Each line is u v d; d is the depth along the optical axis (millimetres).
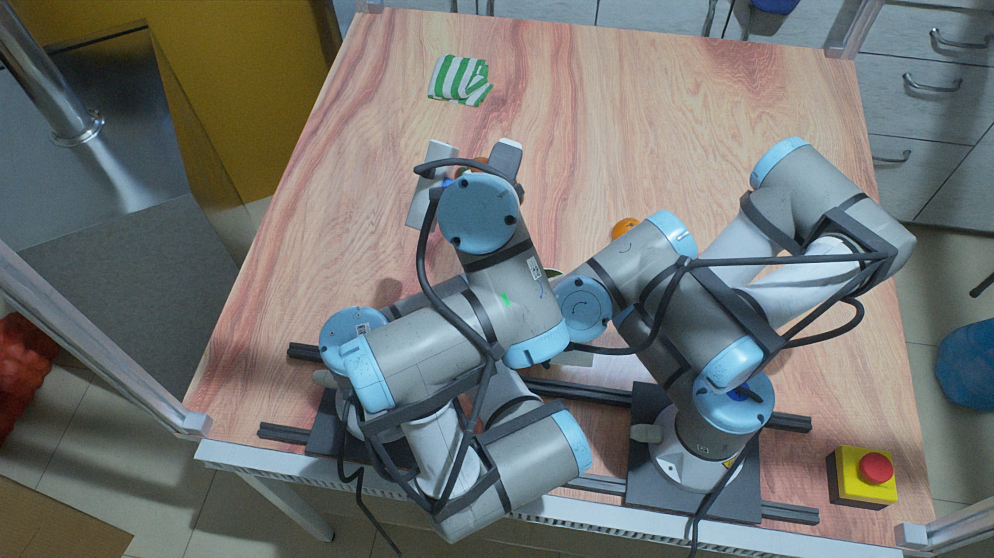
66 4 1598
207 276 1465
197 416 950
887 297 1076
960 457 1797
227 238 1501
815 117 1297
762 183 717
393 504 1524
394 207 1186
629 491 888
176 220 1301
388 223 1167
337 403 930
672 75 1364
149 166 1302
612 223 1162
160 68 1480
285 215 1179
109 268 1324
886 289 1084
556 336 537
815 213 675
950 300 2063
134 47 1498
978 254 2156
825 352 1024
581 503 909
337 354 773
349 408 810
